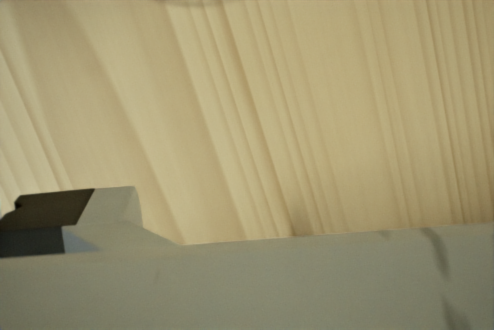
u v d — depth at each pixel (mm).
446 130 290
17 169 267
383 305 62
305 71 270
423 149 292
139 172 276
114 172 274
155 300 66
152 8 251
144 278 69
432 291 63
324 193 293
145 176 277
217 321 62
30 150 265
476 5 270
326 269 68
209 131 273
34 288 69
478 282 64
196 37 257
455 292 63
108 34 252
